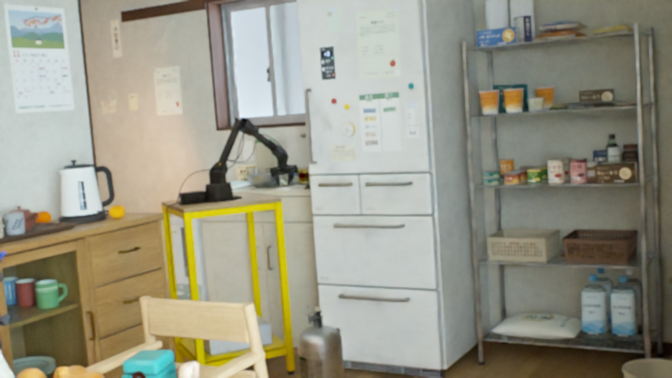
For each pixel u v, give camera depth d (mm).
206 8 4923
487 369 3838
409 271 3689
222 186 3944
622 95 3815
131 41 5260
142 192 5371
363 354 3862
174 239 4684
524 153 4080
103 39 5378
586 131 3917
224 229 4505
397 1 3557
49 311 2877
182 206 3834
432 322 3664
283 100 4882
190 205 3852
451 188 3807
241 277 4492
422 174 3602
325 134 3816
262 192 4341
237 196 4026
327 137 3813
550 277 4092
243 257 4468
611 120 3854
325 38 3754
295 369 4045
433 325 3663
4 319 1529
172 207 3902
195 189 5148
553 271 4081
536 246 3768
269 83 4945
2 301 2643
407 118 3601
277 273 4369
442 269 3700
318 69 3792
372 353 3837
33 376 1662
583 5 3852
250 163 4914
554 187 4027
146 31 5188
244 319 2043
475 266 3858
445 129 3752
